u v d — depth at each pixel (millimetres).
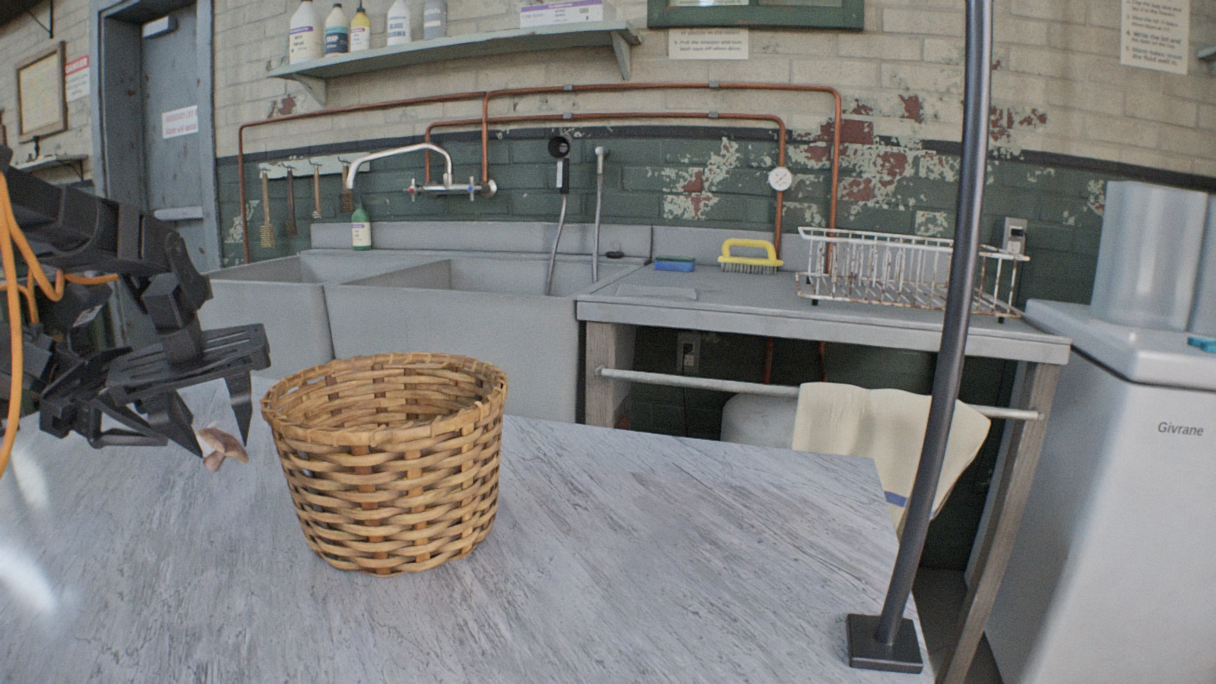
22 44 2307
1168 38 1070
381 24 1695
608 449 834
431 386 700
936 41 1277
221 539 566
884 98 1359
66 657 368
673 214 1601
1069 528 967
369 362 677
